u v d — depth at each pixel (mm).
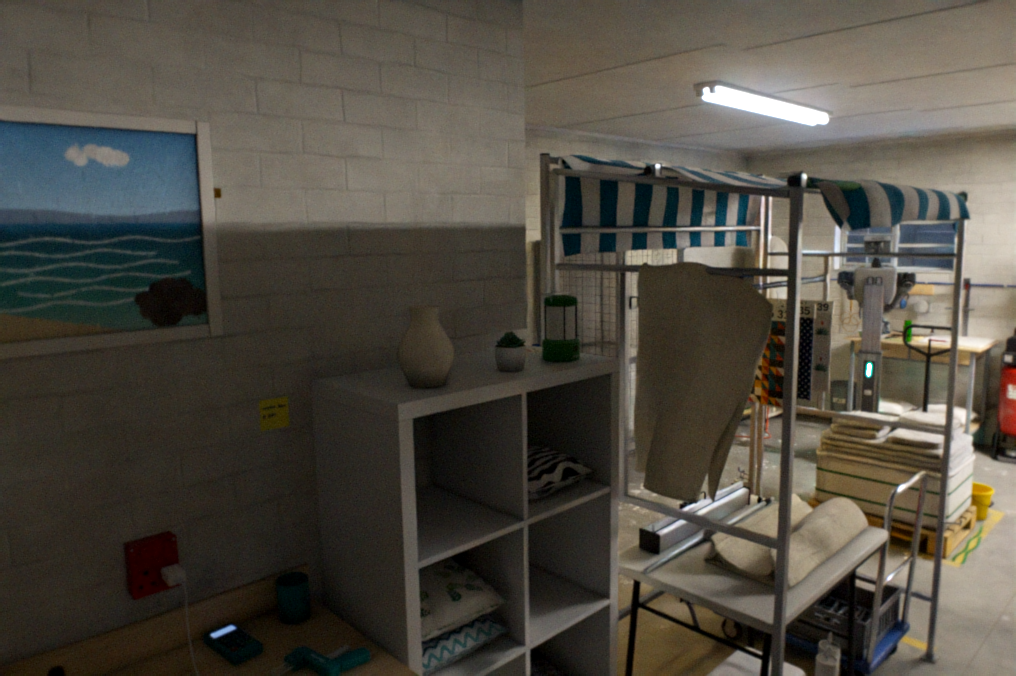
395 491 1582
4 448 1378
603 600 2125
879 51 3155
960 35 2888
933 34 2875
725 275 1948
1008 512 4543
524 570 1865
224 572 1710
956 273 2785
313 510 1863
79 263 1434
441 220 2068
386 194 1933
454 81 2056
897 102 4432
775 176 7122
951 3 2474
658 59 3261
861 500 4245
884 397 6579
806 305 2778
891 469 4105
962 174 5924
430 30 1983
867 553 2432
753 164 7278
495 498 1919
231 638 1613
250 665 1556
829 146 6685
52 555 1451
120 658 1542
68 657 1469
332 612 1869
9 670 1396
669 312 2046
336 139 1816
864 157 6485
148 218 1518
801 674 2453
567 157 2372
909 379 6404
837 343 6847
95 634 1520
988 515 4507
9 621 1405
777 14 2607
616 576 2143
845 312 6721
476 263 2174
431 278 2062
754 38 2935
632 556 2420
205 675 1520
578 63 3340
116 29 1448
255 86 1660
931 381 6270
